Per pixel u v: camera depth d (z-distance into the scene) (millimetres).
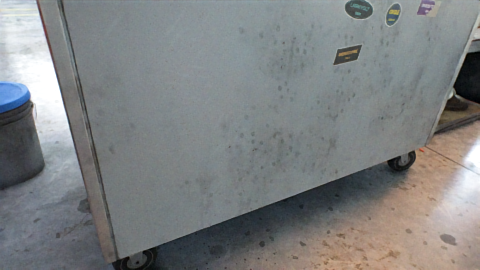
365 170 1587
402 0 946
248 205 1033
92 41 586
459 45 1217
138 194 798
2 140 1262
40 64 2721
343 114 1059
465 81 2408
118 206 784
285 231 1215
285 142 980
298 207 1334
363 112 1110
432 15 1049
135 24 610
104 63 615
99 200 748
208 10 668
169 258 1085
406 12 979
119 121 684
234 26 715
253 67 792
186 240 1155
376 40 971
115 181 748
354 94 1039
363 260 1114
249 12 717
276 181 1047
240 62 767
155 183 808
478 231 1261
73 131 643
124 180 759
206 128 807
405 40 1040
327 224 1256
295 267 1077
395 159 1534
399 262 1114
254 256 1108
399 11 960
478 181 1551
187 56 693
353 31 905
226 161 894
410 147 1407
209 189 912
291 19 782
